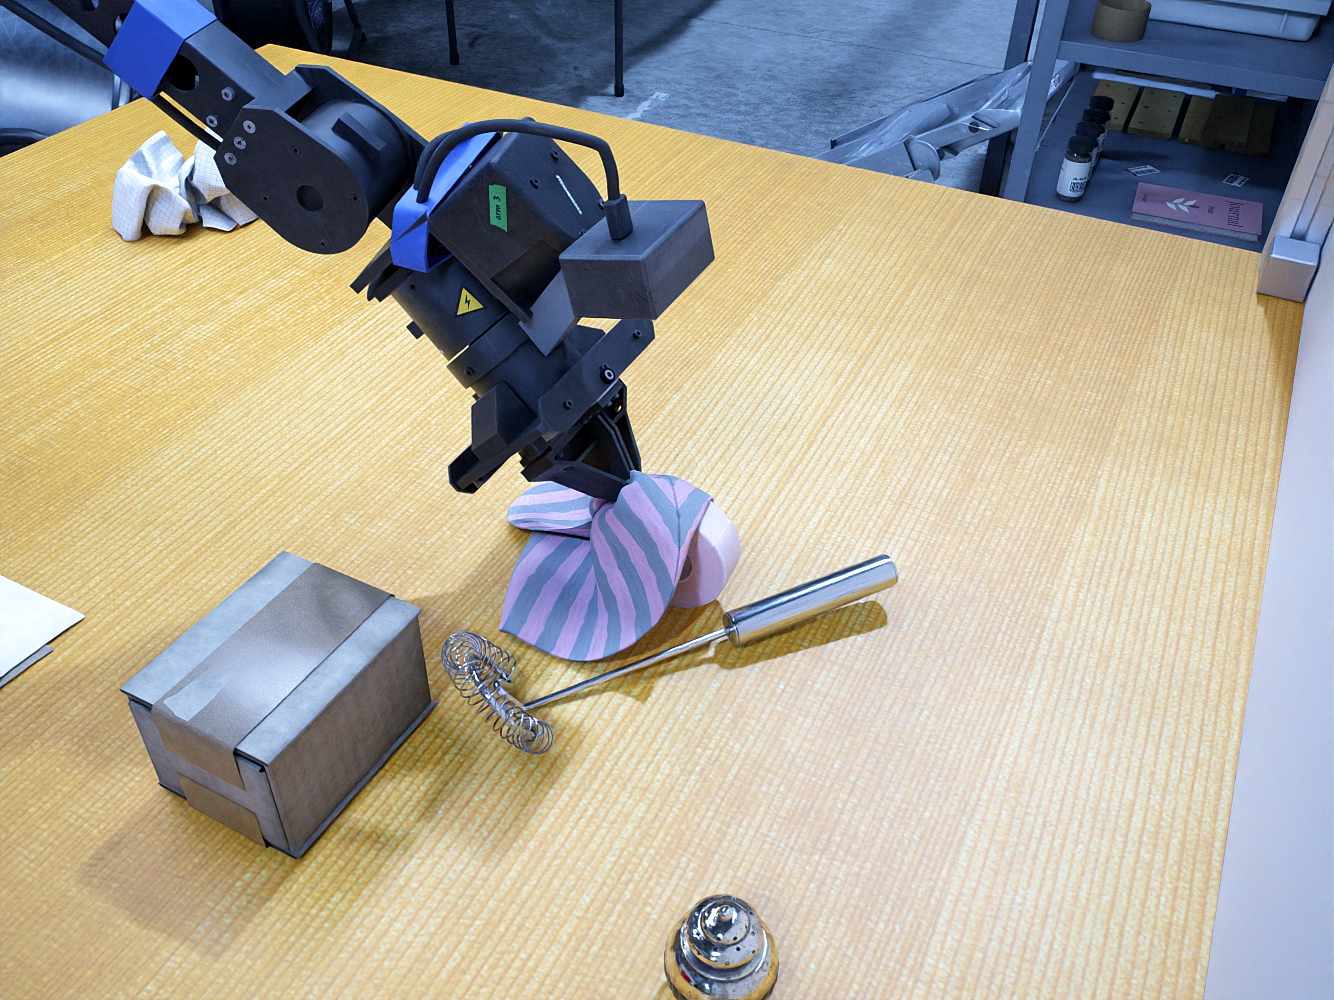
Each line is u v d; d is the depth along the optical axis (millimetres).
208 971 499
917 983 500
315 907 523
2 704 610
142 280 956
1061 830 561
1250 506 755
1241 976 445
